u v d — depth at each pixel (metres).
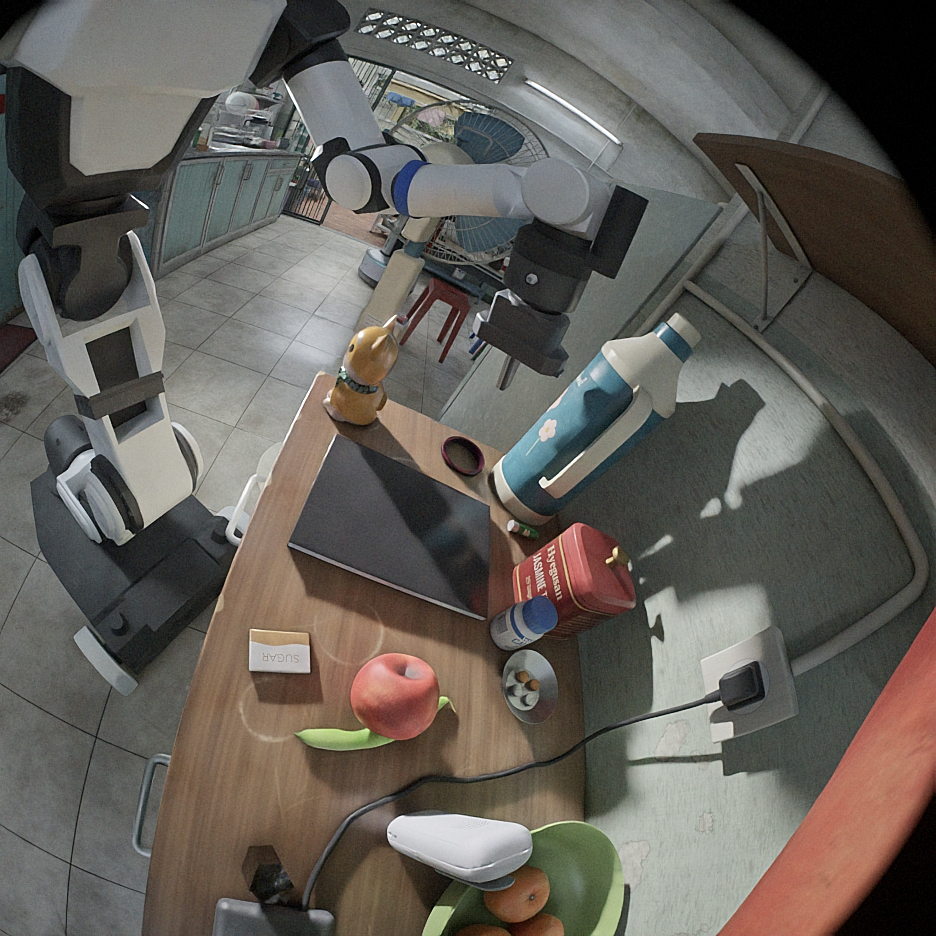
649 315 0.479
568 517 0.567
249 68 0.176
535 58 1.545
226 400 1.468
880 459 0.120
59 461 0.695
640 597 0.384
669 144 1.854
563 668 0.414
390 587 0.381
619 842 0.244
